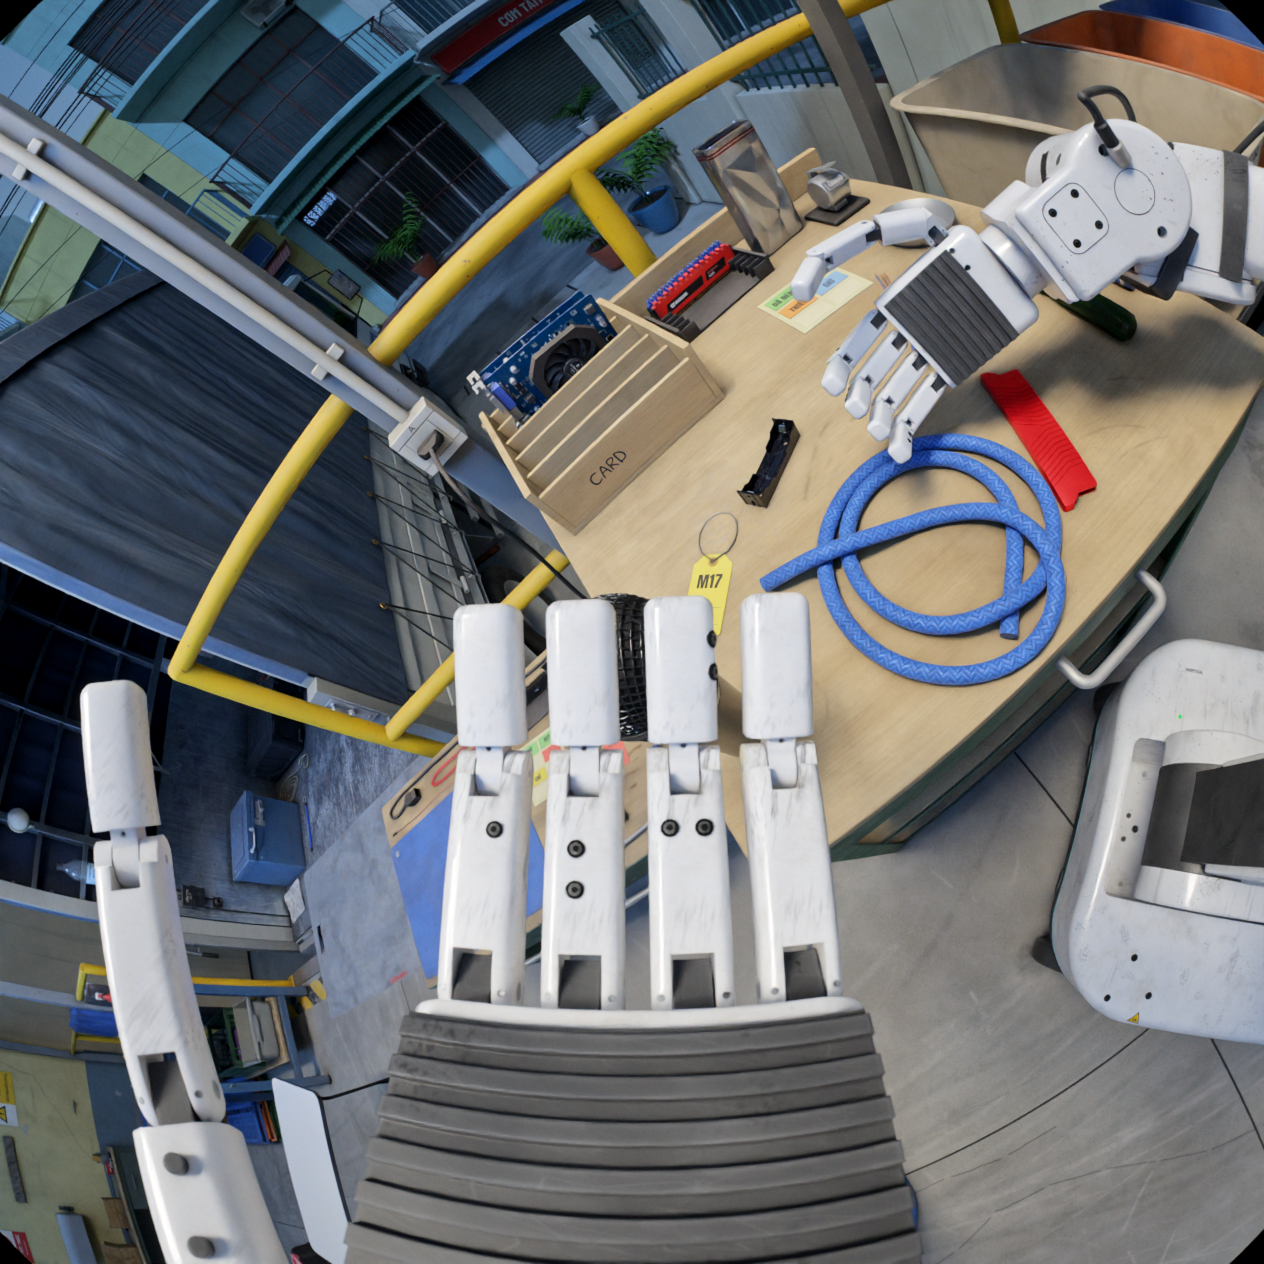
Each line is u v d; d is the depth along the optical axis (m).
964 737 0.281
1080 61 0.289
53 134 0.158
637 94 3.085
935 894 0.856
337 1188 0.716
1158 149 0.107
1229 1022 0.267
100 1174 1.219
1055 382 0.304
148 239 0.293
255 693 0.797
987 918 0.782
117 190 0.245
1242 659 0.411
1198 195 0.118
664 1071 0.061
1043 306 0.323
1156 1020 0.337
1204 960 0.328
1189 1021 0.306
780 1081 0.057
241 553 0.623
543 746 0.927
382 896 1.706
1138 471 0.253
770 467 0.427
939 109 0.380
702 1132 0.051
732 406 0.479
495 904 0.090
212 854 1.929
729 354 0.508
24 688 1.489
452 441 0.612
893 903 0.895
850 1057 0.059
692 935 0.086
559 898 0.091
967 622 0.284
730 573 0.415
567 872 0.093
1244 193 0.092
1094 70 0.284
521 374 0.530
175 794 1.949
